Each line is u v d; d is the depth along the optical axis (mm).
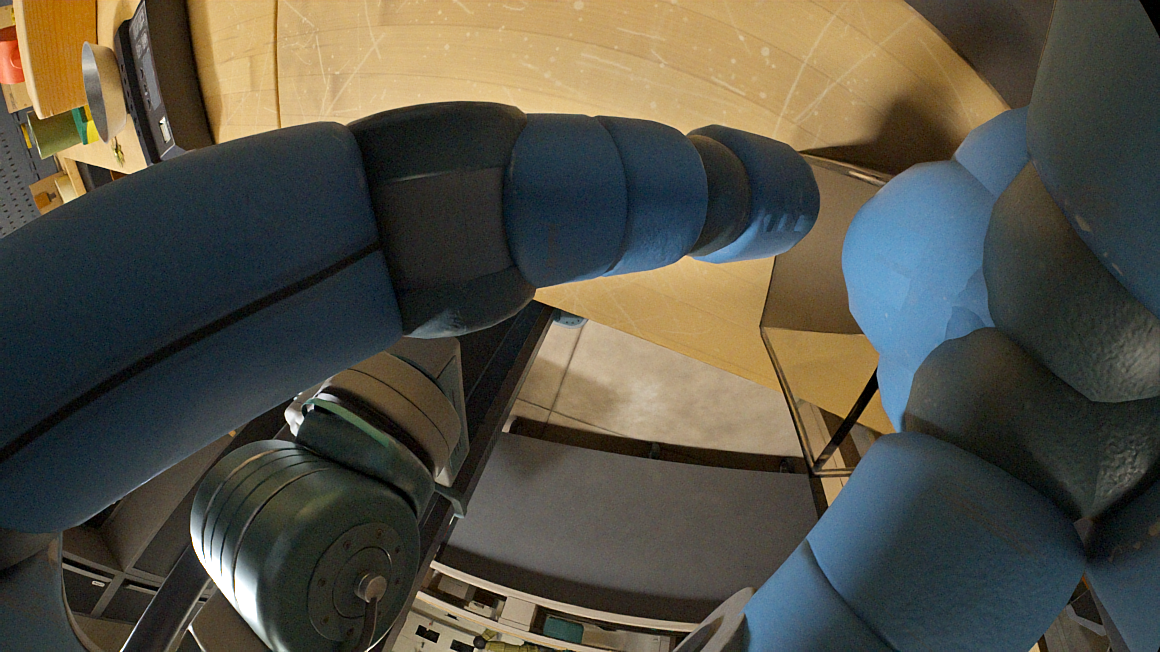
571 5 71
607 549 1177
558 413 1746
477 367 653
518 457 1568
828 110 69
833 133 73
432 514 417
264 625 67
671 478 1432
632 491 1393
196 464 1058
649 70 80
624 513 1306
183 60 78
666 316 138
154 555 690
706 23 65
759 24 60
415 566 159
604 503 1352
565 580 1077
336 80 97
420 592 954
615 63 81
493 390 615
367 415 160
